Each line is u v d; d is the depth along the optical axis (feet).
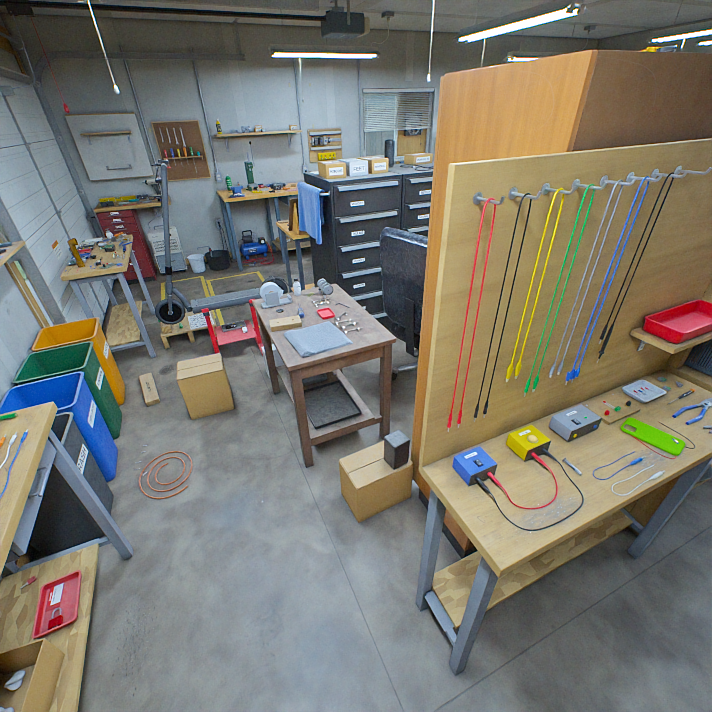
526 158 2.242
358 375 9.542
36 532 5.479
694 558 5.455
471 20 14.821
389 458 5.841
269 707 4.233
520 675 4.398
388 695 4.286
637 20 15.998
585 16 14.901
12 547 3.248
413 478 6.364
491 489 3.274
